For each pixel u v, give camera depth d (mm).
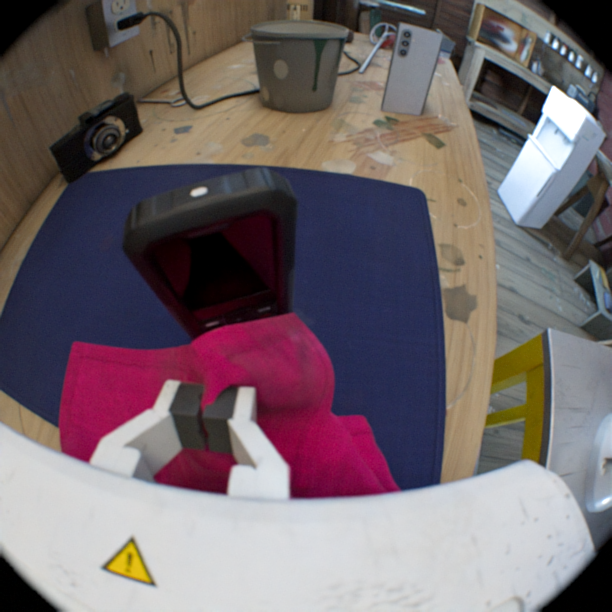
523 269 1364
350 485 147
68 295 211
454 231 257
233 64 445
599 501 126
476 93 2124
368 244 240
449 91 444
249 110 342
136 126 308
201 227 89
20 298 207
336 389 189
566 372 231
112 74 286
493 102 2089
